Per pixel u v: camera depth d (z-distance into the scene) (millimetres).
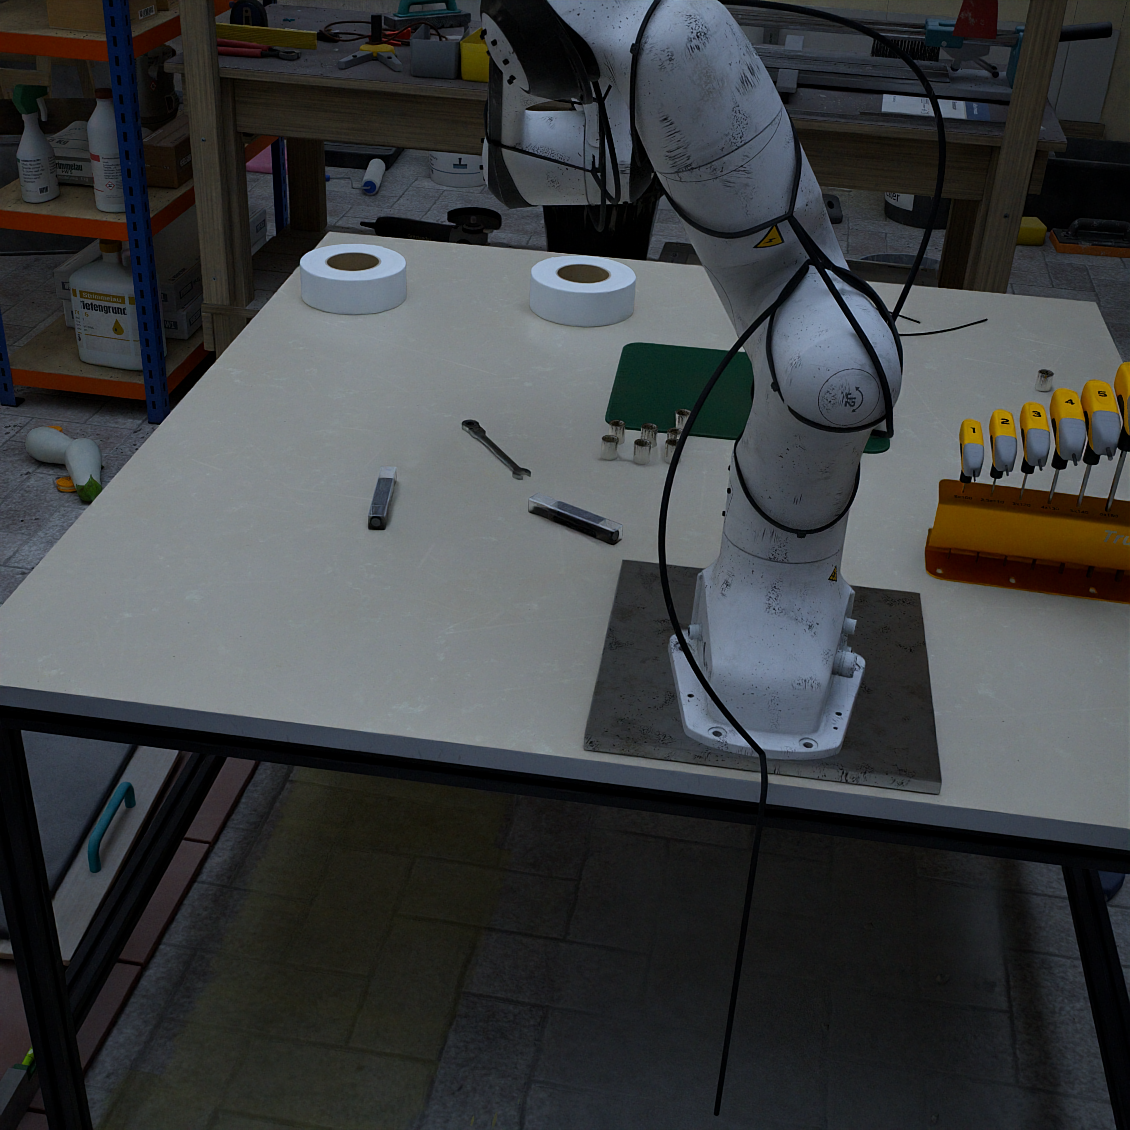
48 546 2925
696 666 1206
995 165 2875
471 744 1320
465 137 3048
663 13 1090
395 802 2316
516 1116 1826
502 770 1341
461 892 2153
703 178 1126
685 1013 1977
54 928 1581
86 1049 1864
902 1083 1894
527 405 1928
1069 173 4773
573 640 1468
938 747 1345
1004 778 1311
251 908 2108
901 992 2026
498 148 1487
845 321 1150
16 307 3963
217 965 2014
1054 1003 2021
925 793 1289
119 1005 1928
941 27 3030
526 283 2308
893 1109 1859
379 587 1536
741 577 1328
